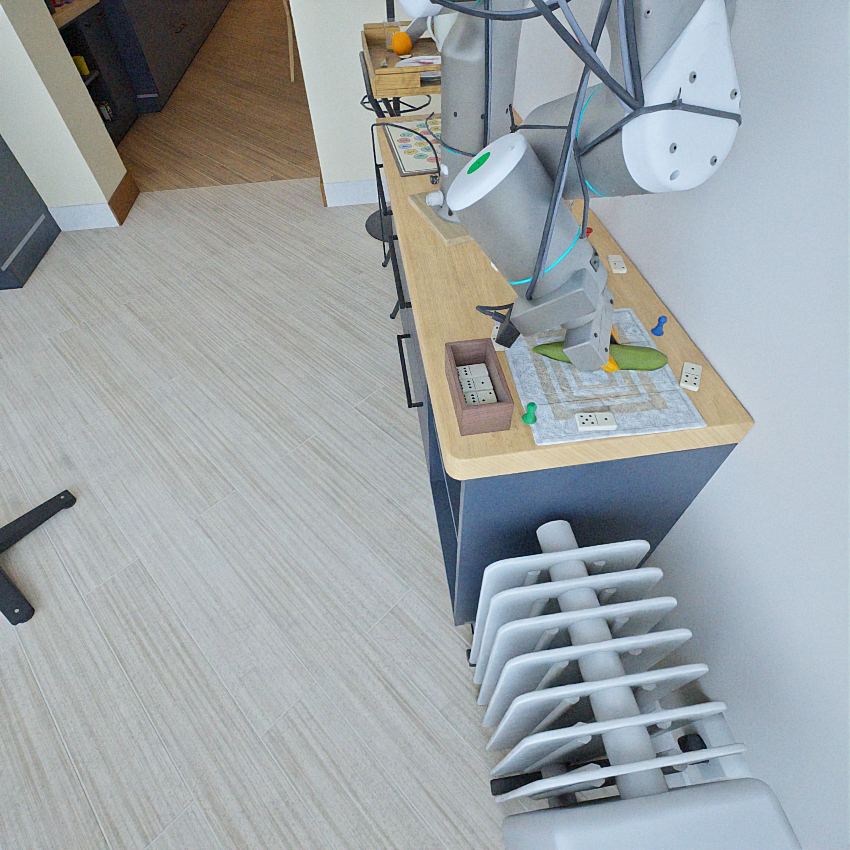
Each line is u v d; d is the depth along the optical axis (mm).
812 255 501
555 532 689
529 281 530
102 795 979
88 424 1631
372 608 1209
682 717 540
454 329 737
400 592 1233
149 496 1439
